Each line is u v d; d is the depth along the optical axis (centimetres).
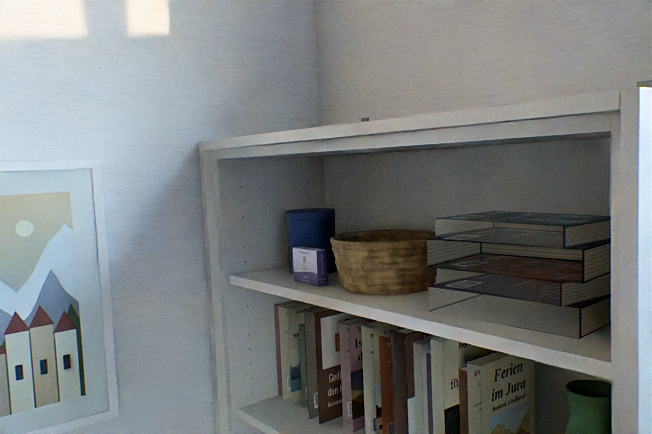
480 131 75.4
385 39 130.5
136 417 125.8
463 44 114.9
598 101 61.6
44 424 113.6
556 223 77.7
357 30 137.1
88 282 117.0
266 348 137.5
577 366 69.6
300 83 146.7
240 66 136.6
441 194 117.4
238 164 130.8
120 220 121.7
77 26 115.2
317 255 113.0
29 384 111.6
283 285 116.5
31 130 111.2
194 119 130.4
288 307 133.4
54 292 113.4
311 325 125.2
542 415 104.7
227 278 130.5
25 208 109.7
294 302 138.1
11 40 108.6
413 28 124.2
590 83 96.8
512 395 96.1
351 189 137.8
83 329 116.9
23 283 110.1
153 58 124.3
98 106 118.1
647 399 62.4
